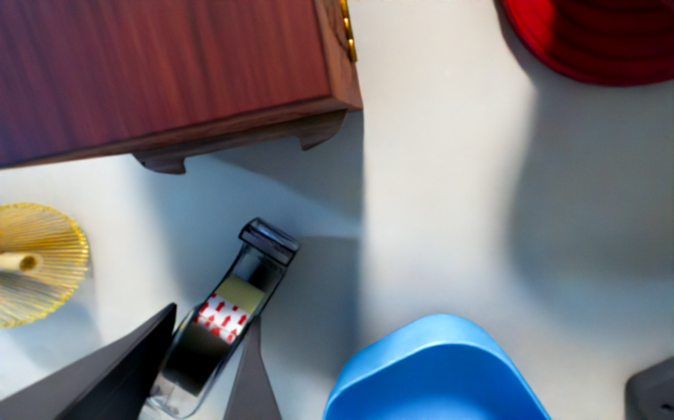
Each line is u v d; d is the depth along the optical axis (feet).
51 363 0.801
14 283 0.761
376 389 0.676
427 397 0.669
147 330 0.452
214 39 0.255
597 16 0.491
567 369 0.635
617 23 0.490
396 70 0.553
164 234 0.683
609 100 0.525
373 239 0.627
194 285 0.701
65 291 0.748
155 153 0.486
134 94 0.273
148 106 0.274
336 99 0.281
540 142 0.552
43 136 0.292
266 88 0.258
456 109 0.557
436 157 0.579
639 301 0.589
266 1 0.244
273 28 0.248
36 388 0.340
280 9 0.244
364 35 0.550
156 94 0.271
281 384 0.729
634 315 0.596
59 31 0.269
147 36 0.261
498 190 0.578
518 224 0.586
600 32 0.494
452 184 0.586
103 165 0.665
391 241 0.623
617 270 0.582
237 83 0.260
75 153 0.306
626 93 0.520
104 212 0.689
